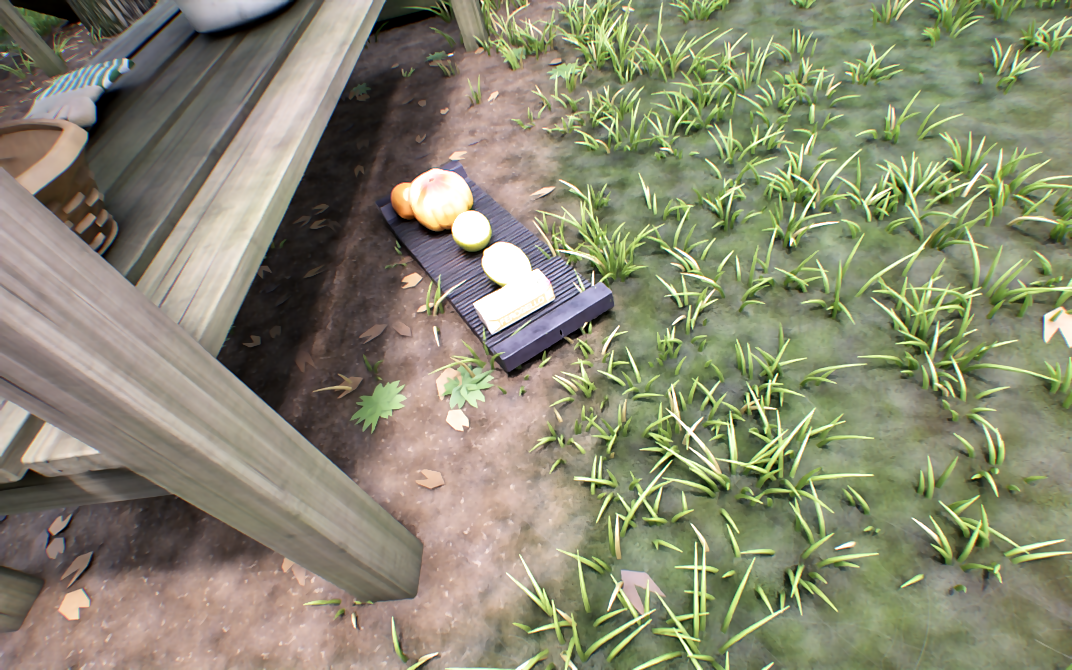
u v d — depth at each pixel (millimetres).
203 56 773
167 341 311
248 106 632
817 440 577
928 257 694
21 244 243
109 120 698
